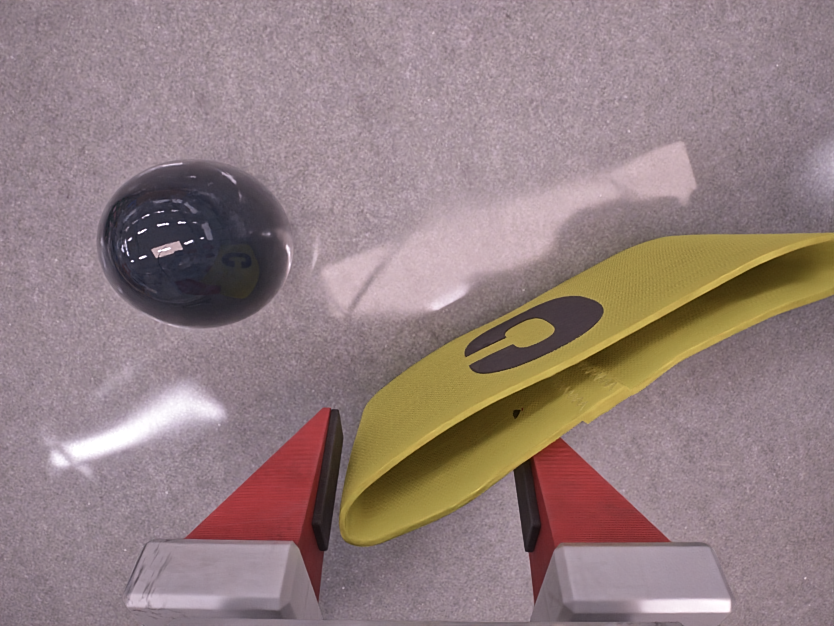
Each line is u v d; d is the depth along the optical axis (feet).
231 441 0.595
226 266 0.393
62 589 0.615
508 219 0.570
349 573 0.623
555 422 0.375
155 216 0.363
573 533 0.326
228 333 0.578
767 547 0.636
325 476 0.386
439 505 0.377
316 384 0.589
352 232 0.567
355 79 0.544
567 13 0.542
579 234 0.575
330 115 0.549
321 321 0.579
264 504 0.348
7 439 0.587
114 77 0.536
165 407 0.587
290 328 0.579
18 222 0.554
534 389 0.448
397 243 0.570
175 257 0.366
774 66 0.556
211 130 0.547
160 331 0.575
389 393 0.540
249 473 0.601
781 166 0.571
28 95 0.536
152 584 0.290
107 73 0.535
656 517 0.626
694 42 0.550
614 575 0.291
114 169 0.549
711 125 0.562
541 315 0.496
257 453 0.598
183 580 0.291
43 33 0.528
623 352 0.416
